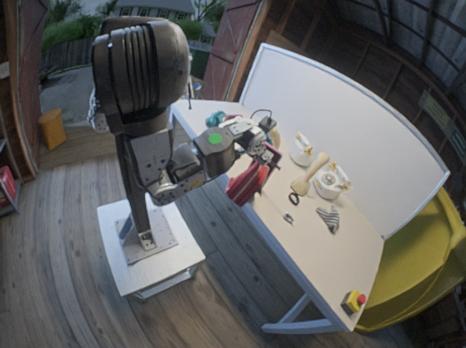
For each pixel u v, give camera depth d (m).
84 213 0.950
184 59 0.128
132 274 0.509
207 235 1.254
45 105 1.537
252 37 1.399
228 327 0.790
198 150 0.301
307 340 0.783
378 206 0.784
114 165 1.392
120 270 0.497
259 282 1.090
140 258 0.562
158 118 0.176
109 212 0.647
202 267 1.053
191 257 0.658
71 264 0.650
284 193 0.754
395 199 0.690
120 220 0.637
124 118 0.162
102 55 0.084
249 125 0.323
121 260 0.528
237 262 1.164
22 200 0.592
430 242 0.513
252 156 0.427
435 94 0.903
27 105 0.534
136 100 0.132
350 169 0.904
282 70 1.111
